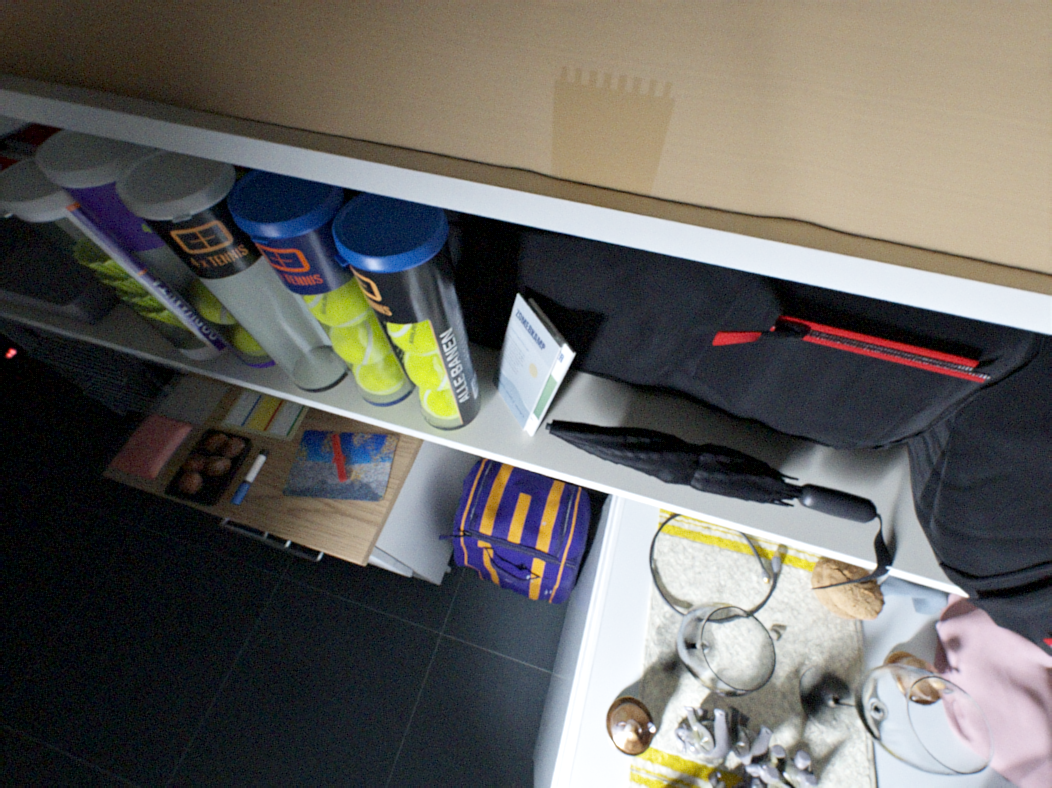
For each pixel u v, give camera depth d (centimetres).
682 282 38.6
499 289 48.1
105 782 125.5
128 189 32.1
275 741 130.5
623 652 68.0
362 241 29.5
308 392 55.5
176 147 24.2
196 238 33.9
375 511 86.2
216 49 20.1
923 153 15.6
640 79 16.1
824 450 52.0
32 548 157.8
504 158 20.6
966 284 17.7
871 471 50.7
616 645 68.4
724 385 43.3
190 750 129.3
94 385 165.8
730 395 42.4
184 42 20.3
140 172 33.2
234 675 138.8
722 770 60.5
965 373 31.9
